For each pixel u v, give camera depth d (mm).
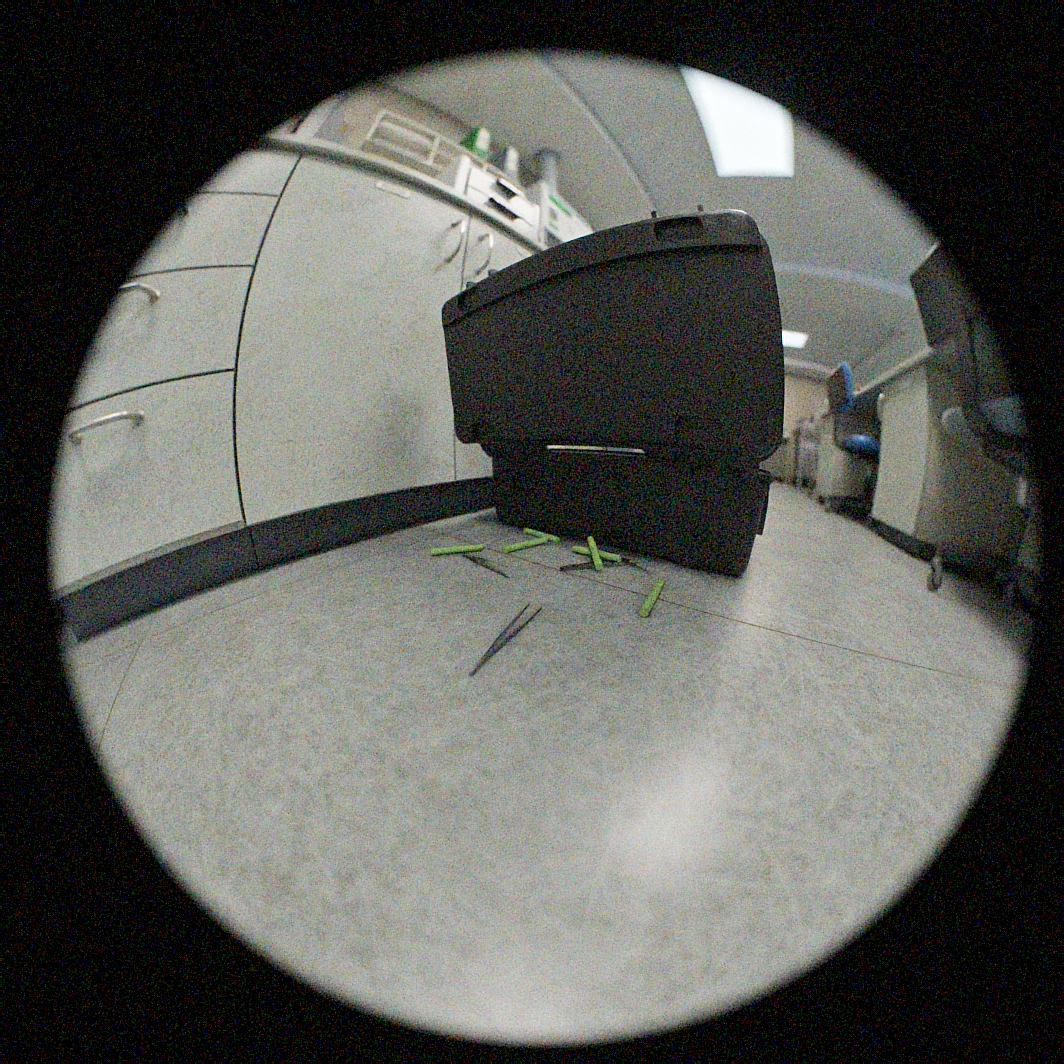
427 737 147
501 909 53
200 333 123
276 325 225
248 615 228
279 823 58
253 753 89
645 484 413
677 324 228
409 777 116
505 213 446
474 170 300
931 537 373
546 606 312
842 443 970
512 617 290
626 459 409
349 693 168
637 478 417
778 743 121
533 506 560
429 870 67
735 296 174
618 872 71
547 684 202
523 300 311
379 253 296
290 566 378
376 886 51
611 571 402
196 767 52
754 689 173
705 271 176
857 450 883
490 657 228
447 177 301
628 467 420
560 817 103
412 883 58
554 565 420
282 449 314
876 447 722
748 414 225
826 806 64
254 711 119
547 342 328
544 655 234
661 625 273
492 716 170
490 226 440
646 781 120
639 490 422
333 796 89
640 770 128
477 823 97
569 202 1147
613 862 76
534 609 305
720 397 242
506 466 570
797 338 2565
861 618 227
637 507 432
